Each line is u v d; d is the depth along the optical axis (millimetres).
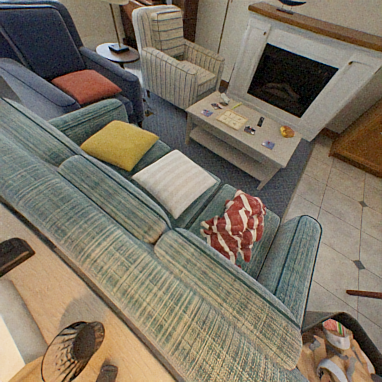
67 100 1205
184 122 2241
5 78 1377
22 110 723
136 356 418
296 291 715
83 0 2554
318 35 1766
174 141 2004
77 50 1552
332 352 751
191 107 1661
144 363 414
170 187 956
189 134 1880
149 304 414
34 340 389
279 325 424
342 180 2062
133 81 1519
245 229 962
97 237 477
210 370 372
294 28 1826
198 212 1073
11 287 447
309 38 1823
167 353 392
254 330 420
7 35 1259
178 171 1014
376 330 1230
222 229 905
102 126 1246
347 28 1850
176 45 2077
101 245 468
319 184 1966
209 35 2630
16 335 364
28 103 1492
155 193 960
